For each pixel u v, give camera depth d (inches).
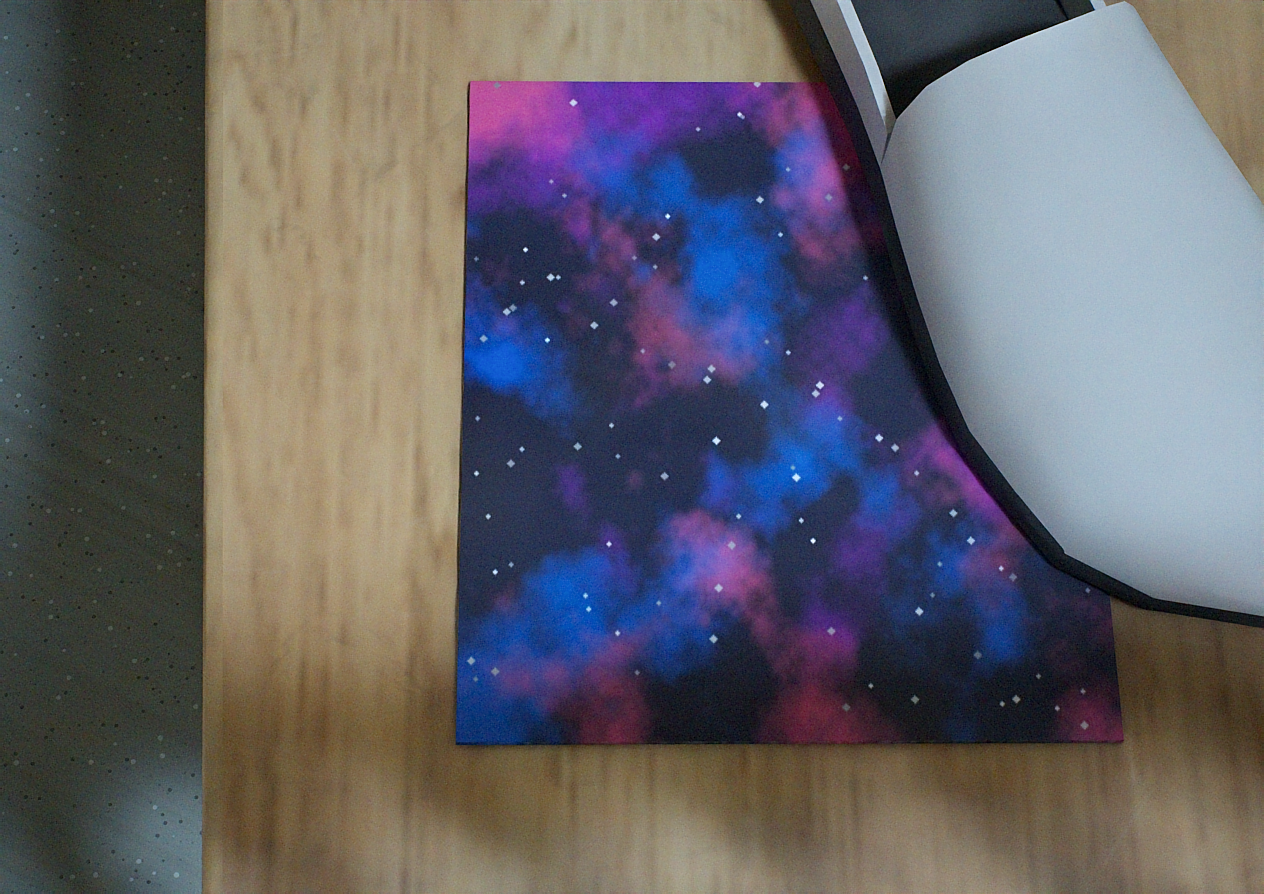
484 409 25.95
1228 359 23.78
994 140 24.23
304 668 24.78
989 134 24.25
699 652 24.85
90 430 45.40
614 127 27.47
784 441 25.87
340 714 24.58
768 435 25.90
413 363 26.27
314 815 24.14
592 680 24.69
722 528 25.43
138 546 44.44
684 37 28.13
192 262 46.95
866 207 27.11
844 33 26.36
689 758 24.48
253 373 26.18
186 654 43.59
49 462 45.11
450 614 25.07
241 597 25.09
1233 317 23.90
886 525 25.49
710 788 24.35
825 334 26.43
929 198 24.97
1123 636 25.14
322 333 26.40
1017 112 24.16
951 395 25.42
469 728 24.45
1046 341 23.96
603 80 27.86
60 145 47.99
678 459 25.76
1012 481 24.94
